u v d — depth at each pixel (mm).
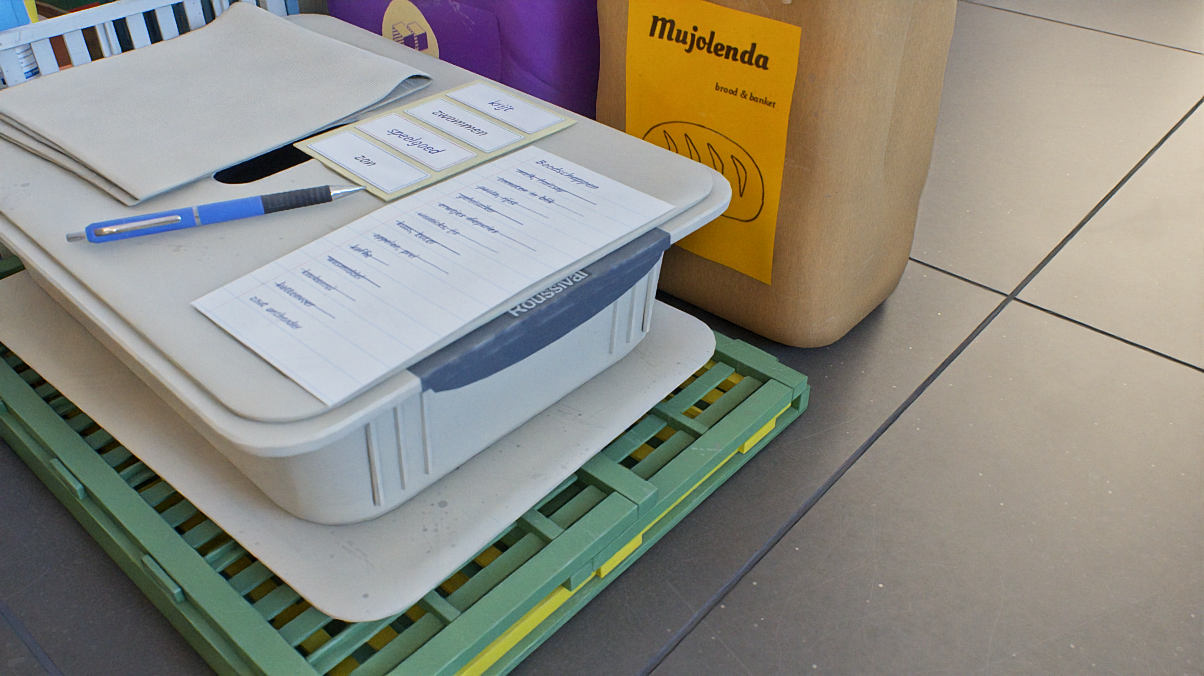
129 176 511
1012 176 868
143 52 649
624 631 486
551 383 512
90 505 510
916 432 602
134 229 470
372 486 445
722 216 631
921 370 650
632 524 500
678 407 583
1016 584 509
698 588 507
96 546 532
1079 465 578
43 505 556
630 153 551
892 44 534
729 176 613
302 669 419
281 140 553
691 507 545
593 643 481
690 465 534
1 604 502
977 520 544
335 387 384
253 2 768
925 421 610
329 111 580
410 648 435
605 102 651
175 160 526
